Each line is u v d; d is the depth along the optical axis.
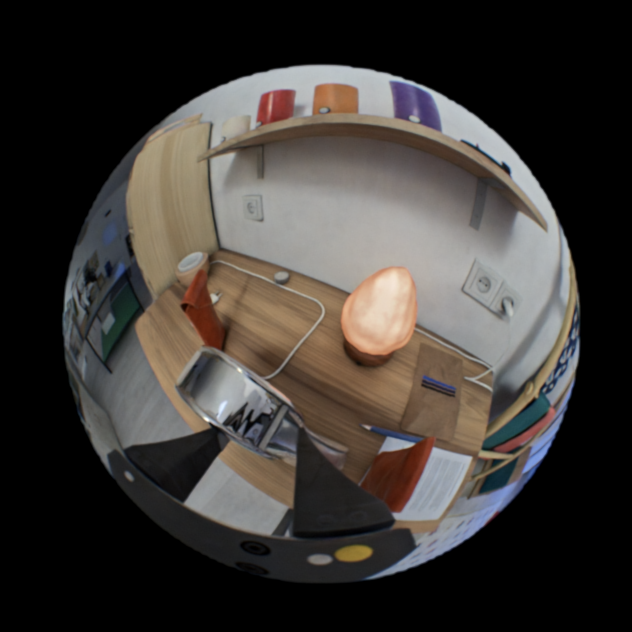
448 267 0.323
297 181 0.361
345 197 0.344
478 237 0.234
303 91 0.104
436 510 0.141
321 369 0.363
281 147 0.294
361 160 0.260
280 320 0.434
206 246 0.618
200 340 0.388
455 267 0.312
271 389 0.126
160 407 0.971
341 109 0.113
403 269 0.260
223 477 0.759
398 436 0.268
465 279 0.311
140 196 0.205
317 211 0.402
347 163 0.279
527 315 0.219
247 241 0.599
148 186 0.210
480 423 0.262
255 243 0.586
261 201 0.446
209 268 0.536
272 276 0.536
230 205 0.512
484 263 0.257
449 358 0.377
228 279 0.529
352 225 0.386
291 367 0.363
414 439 0.260
